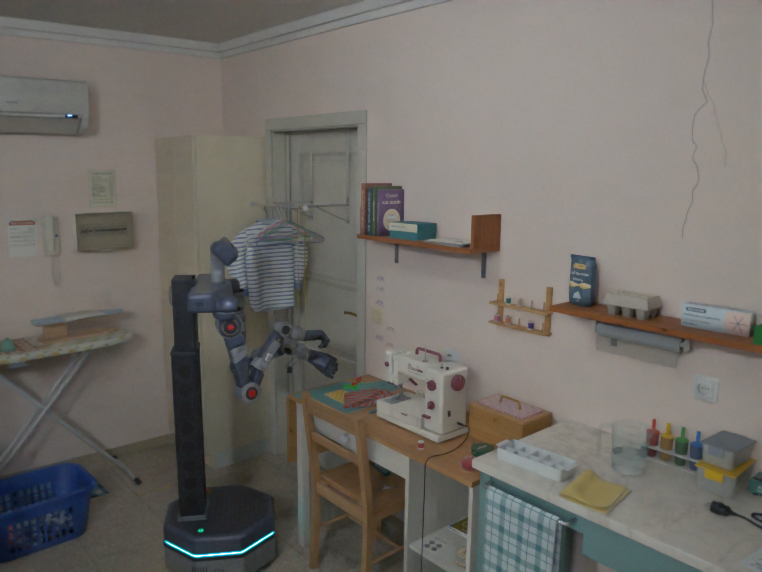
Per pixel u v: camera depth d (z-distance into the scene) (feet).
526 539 6.355
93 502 11.660
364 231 9.870
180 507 9.570
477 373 9.184
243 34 12.575
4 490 10.564
